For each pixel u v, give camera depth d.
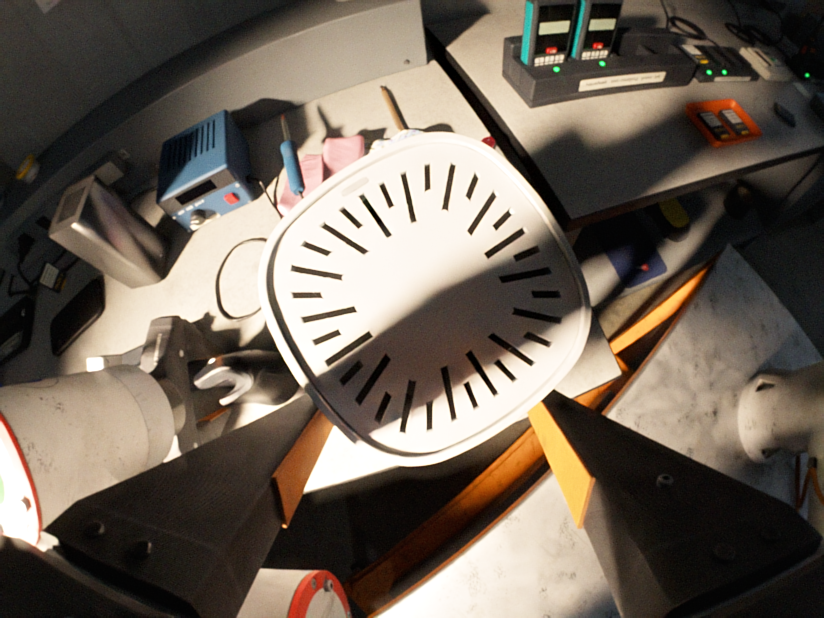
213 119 0.477
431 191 0.107
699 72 0.511
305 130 0.562
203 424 0.328
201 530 0.052
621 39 0.480
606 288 1.134
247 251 0.493
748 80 0.521
